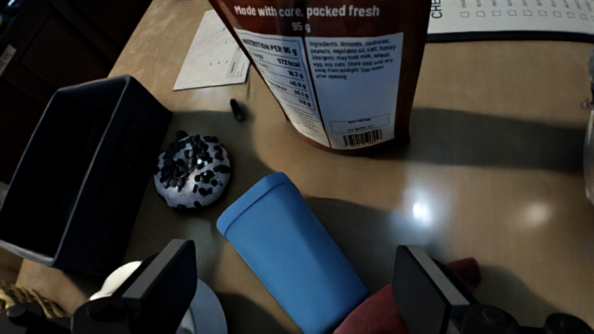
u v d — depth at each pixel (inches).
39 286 12.11
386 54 6.13
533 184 7.91
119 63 17.57
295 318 6.88
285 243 7.16
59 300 11.40
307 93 7.83
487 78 9.71
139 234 11.48
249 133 11.88
